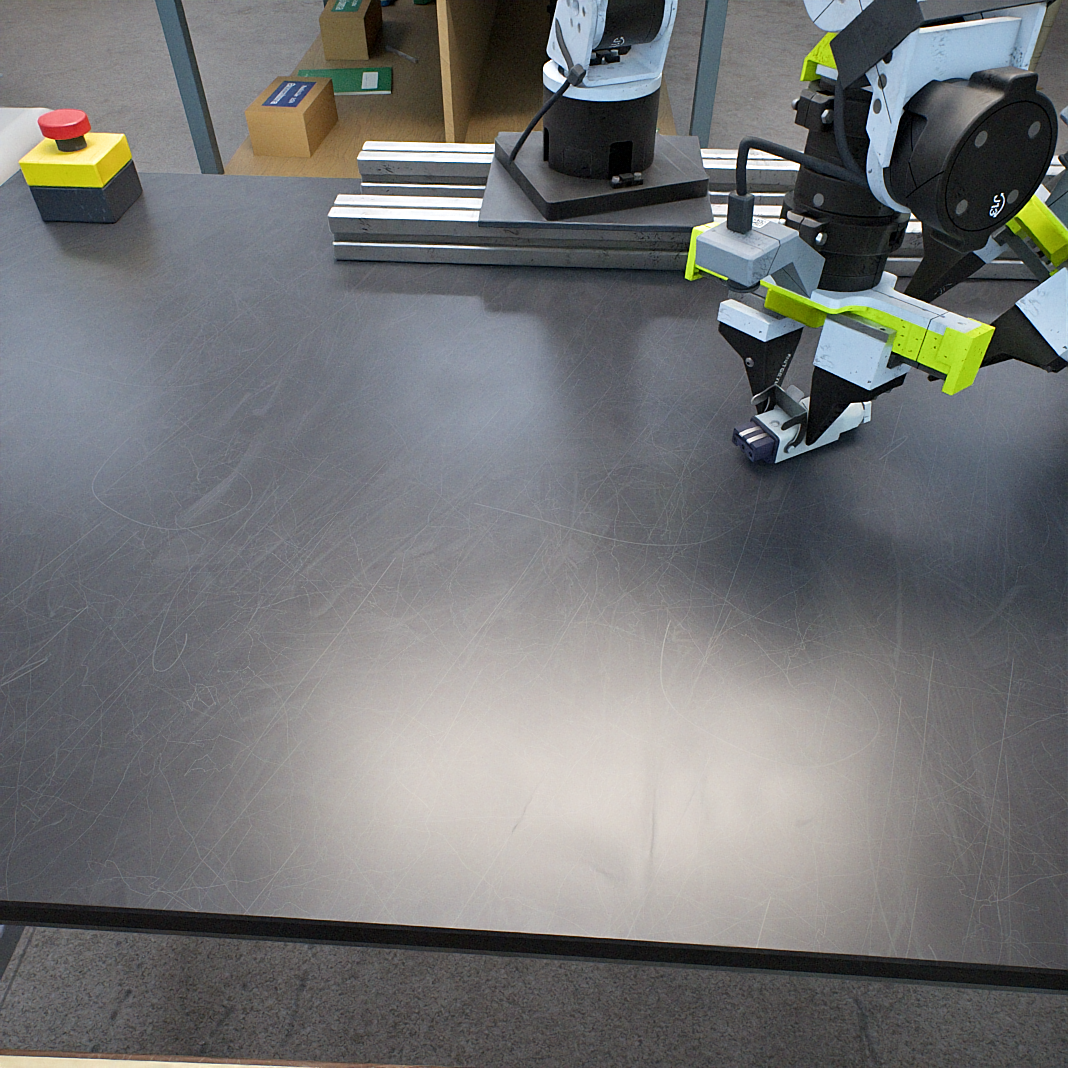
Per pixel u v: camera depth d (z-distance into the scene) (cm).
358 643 44.8
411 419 58.2
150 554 49.3
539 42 272.5
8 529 50.8
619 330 66.0
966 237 39.6
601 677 43.3
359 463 55.0
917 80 38.3
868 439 56.6
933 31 37.2
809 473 54.2
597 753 40.2
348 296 69.6
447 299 69.3
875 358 46.4
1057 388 60.6
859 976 37.7
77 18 374.5
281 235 77.1
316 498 52.7
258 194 83.1
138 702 42.3
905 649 44.5
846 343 47.5
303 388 60.7
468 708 42.0
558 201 67.8
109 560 49.0
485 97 237.8
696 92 183.0
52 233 77.4
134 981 100.2
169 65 331.0
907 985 99.8
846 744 40.6
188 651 44.5
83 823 37.8
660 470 54.5
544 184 70.1
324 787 39.0
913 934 34.5
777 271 46.4
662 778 39.3
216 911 35.2
